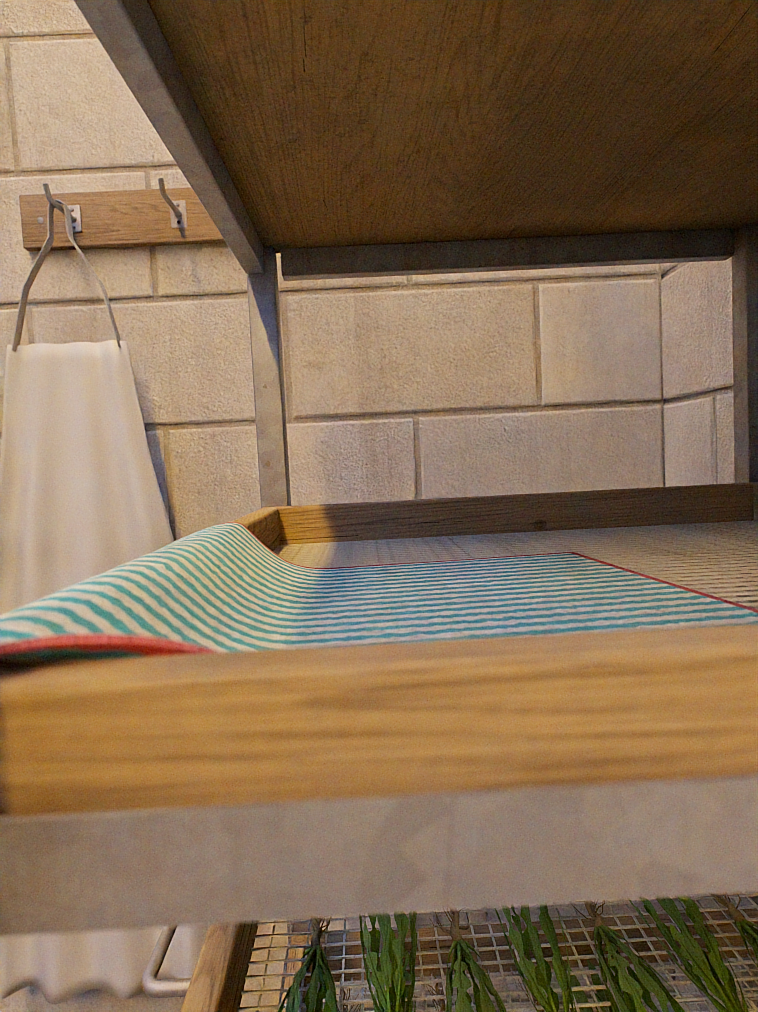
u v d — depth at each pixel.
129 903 0.139
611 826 0.139
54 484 1.018
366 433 1.091
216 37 0.367
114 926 0.139
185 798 0.143
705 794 0.139
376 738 0.143
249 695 0.142
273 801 0.144
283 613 0.357
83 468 1.007
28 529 1.004
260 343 0.723
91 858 0.138
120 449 1.010
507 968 0.750
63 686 0.142
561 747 0.144
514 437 1.095
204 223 1.044
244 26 0.359
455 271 0.742
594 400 1.093
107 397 1.013
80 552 1.015
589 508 0.717
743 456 0.750
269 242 0.707
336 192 0.585
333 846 0.138
